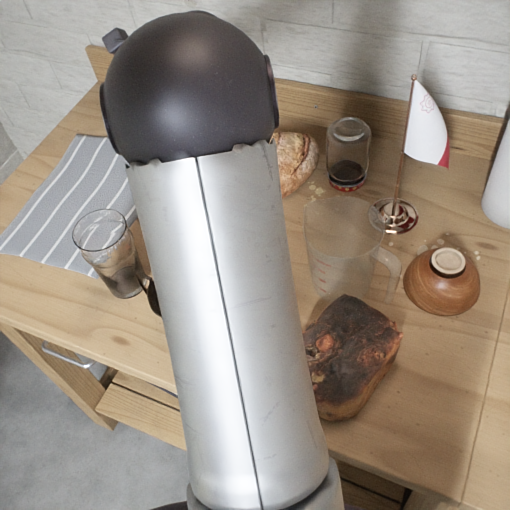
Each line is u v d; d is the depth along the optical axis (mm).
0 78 1540
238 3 1018
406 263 919
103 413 1556
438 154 849
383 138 1101
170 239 295
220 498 324
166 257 300
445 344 825
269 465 317
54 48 1336
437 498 724
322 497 336
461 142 1030
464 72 939
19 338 1213
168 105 268
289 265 325
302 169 1005
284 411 318
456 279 823
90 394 1528
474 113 987
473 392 777
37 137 1702
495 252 912
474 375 791
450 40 909
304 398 330
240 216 290
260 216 297
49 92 1489
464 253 918
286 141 1019
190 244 291
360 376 716
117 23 1186
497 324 835
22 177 1154
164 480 1608
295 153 1008
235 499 320
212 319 300
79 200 1089
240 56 278
